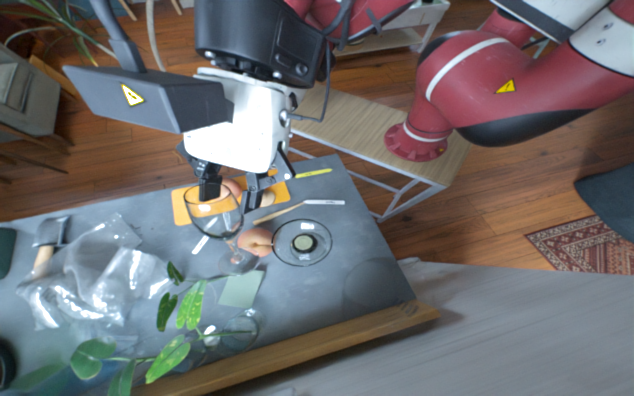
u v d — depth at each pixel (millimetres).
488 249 1313
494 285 486
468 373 237
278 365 321
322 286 445
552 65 236
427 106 492
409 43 2080
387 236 1340
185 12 2482
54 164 1538
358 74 2033
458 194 1479
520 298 386
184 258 466
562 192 1498
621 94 225
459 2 2683
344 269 461
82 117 1741
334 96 783
